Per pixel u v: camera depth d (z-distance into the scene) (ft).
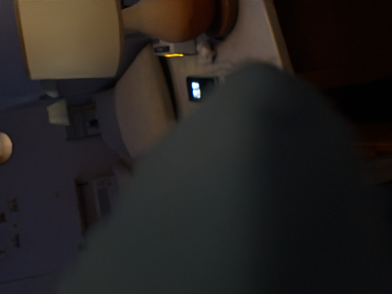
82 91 7.373
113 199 10.477
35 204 10.640
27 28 1.722
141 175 0.170
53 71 1.889
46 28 1.721
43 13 1.718
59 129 11.139
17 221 10.503
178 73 3.013
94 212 10.721
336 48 1.779
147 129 3.722
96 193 10.475
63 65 1.845
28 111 11.178
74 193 10.788
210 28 2.165
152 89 3.658
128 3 3.191
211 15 2.006
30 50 1.760
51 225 10.554
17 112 11.146
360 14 1.832
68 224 10.596
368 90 3.055
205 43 2.331
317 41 1.778
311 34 1.783
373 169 1.787
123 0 2.980
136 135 4.136
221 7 1.995
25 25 1.720
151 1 2.000
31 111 11.185
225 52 2.186
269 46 1.748
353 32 1.806
